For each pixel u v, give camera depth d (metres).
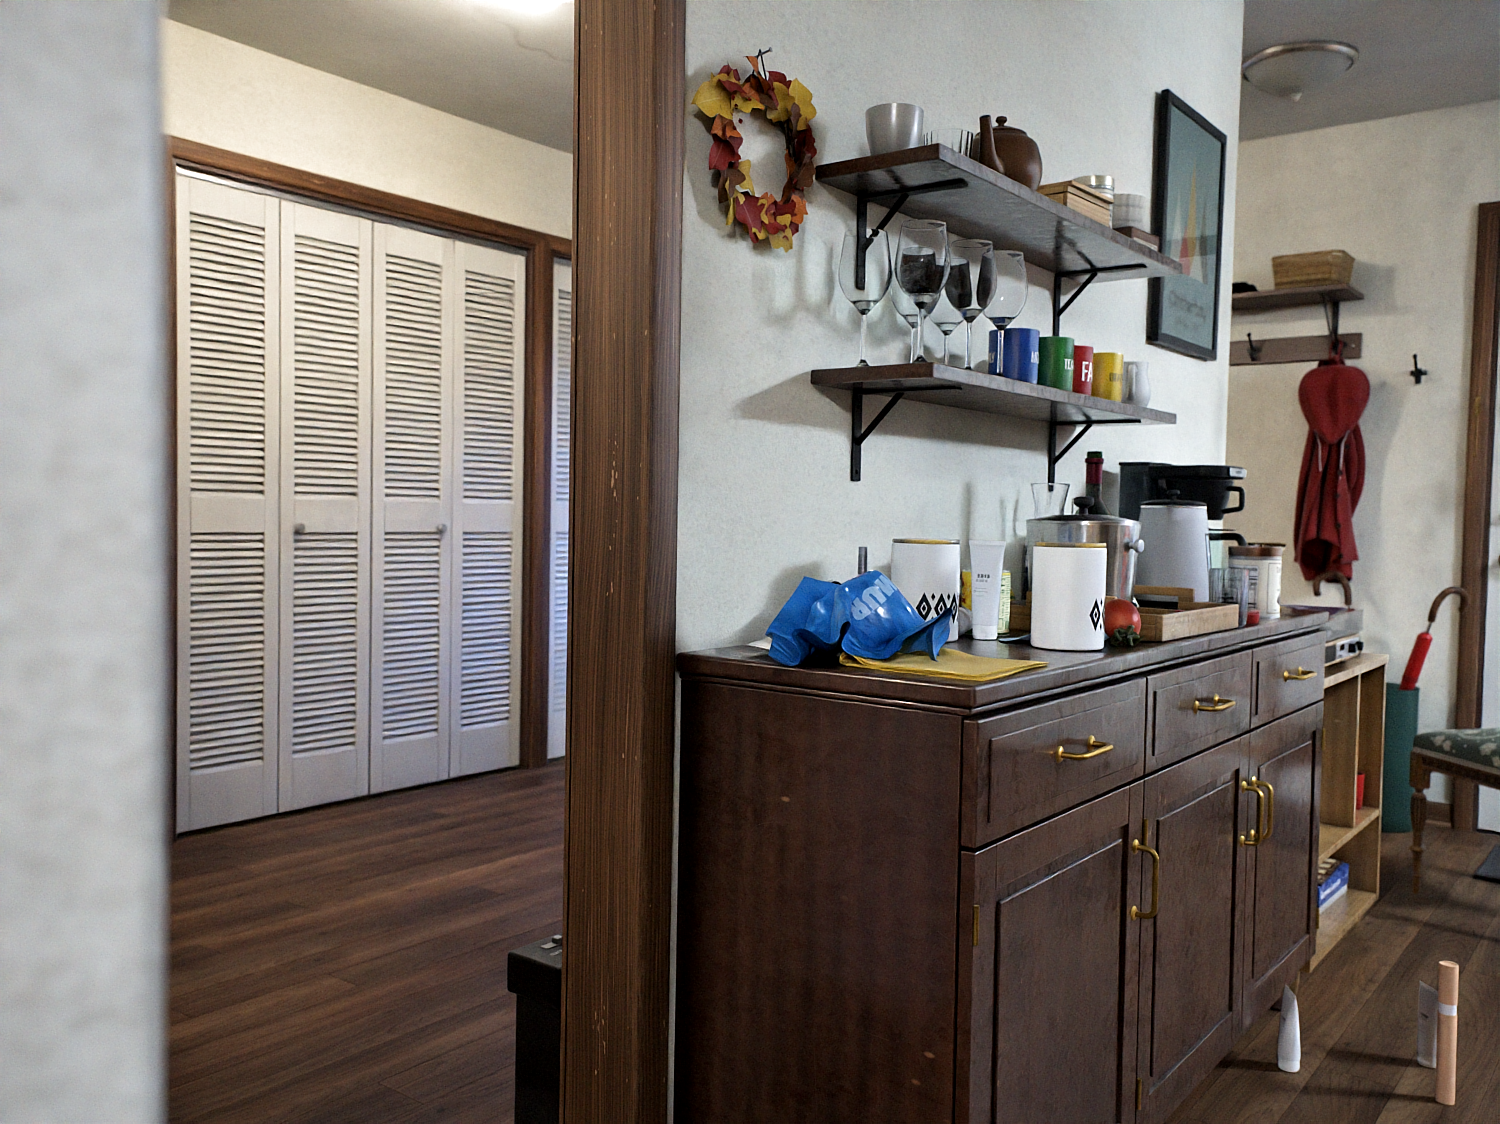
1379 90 4.107
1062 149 2.538
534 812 4.236
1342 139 4.470
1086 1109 1.685
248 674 4.028
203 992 2.654
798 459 1.850
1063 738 1.568
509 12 3.576
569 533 1.658
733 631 1.742
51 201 0.315
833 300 1.906
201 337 3.844
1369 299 4.425
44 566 0.316
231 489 3.959
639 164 1.572
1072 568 1.739
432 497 4.567
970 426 2.275
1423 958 3.013
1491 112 4.197
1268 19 3.537
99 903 0.331
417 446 4.498
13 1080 0.316
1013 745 1.455
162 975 0.351
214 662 3.931
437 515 4.572
